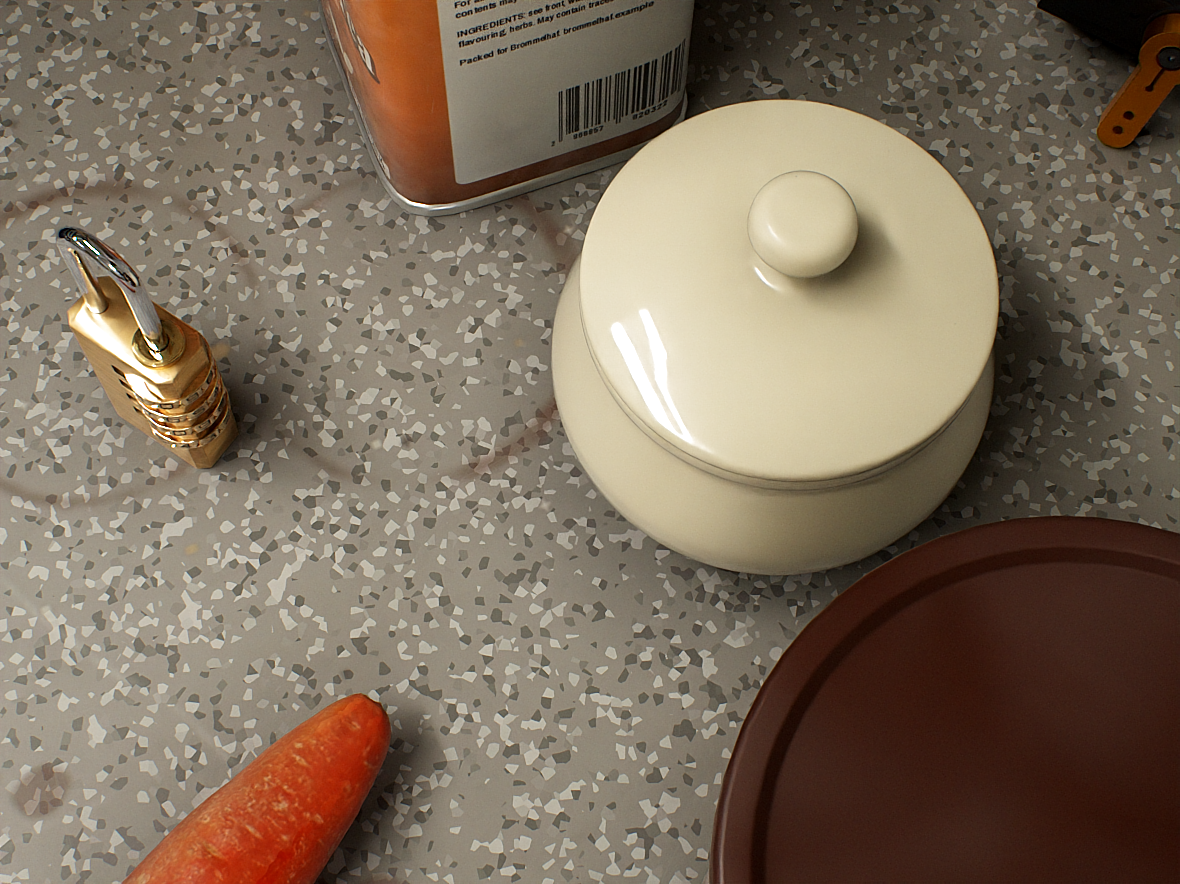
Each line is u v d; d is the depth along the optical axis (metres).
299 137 0.441
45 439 0.411
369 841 0.378
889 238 0.347
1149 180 0.438
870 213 0.349
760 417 0.337
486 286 0.426
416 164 0.414
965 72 0.449
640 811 0.381
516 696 0.390
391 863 0.376
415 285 0.426
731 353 0.338
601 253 0.351
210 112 0.443
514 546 0.402
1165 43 0.415
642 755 0.385
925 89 0.447
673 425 0.339
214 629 0.395
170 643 0.393
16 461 0.409
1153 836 0.256
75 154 0.439
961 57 0.450
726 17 0.454
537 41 0.383
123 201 0.434
